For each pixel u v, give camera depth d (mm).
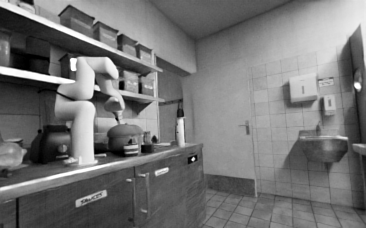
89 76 821
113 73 975
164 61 2358
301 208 1952
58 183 600
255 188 2301
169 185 1140
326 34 2071
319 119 2099
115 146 1032
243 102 2408
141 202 923
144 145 1068
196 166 1496
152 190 1001
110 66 920
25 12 863
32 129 1078
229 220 1783
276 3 2309
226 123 2546
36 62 922
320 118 2094
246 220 1765
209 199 2337
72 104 763
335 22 2024
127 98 1644
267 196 2331
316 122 2116
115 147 1034
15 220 506
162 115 3635
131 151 941
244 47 2644
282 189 2321
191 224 1353
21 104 1043
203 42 3071
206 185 2719
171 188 1156
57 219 595
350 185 1931
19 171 696
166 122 3566
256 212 1917
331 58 2041
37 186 551
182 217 1240
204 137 2753
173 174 1187
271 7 2382
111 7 1658
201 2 2215
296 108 2239
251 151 2337
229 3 2261
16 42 1045
